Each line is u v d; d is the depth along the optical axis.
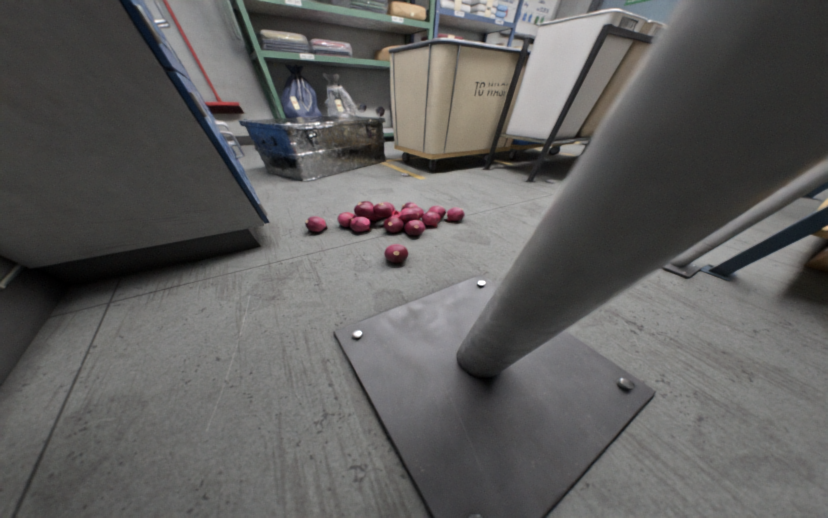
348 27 1.998
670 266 0.711
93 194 0.489
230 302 0.570
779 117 0.079
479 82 1.204
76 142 0.428
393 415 0.366
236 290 0.605
